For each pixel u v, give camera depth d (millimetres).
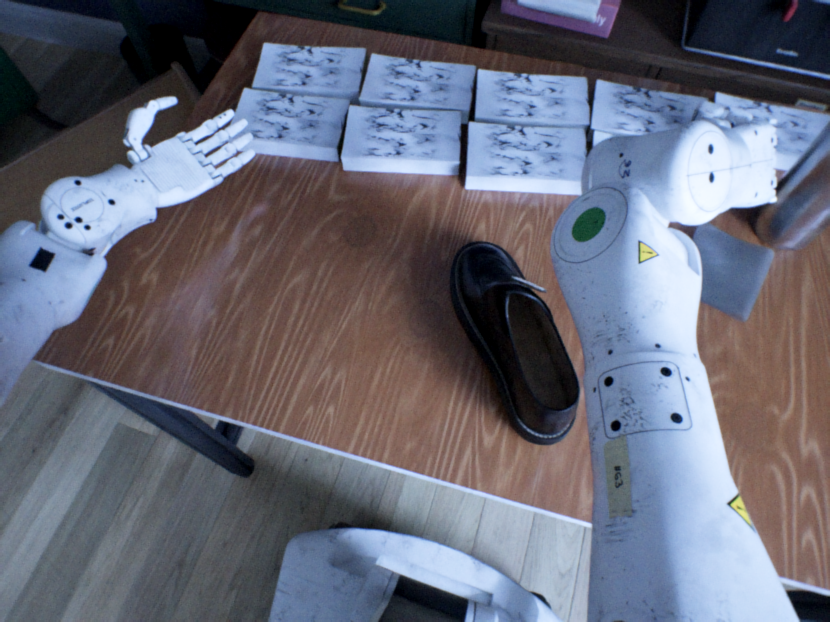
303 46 909
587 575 1275
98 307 718
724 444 621
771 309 699
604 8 976
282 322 703
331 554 959
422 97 849
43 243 572
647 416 323
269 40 962
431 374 667
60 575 1292
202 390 662
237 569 1294
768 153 507
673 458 306
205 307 715
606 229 393
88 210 591
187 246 760
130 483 1390
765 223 730
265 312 710
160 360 681
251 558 1305
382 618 629
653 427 318
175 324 704
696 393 331
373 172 817
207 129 743
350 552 980
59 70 2129
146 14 1942
